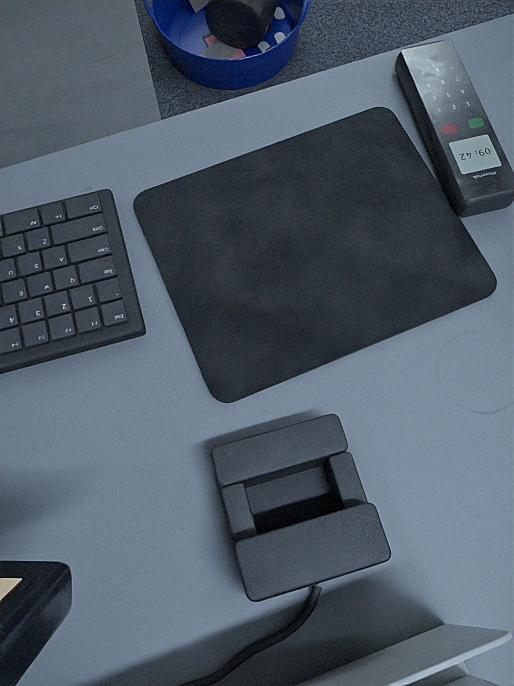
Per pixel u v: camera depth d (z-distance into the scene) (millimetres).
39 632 215
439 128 523
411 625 418
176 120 563
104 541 439
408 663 323
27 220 507
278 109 565
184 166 546
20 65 1486
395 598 424
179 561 434
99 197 517
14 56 1460
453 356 482
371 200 526
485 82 571
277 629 418
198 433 465
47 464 459
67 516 446
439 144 521
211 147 552
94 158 550
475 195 500
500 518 440
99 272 490
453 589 425
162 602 425
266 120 561
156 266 513
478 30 593
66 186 541
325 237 515
